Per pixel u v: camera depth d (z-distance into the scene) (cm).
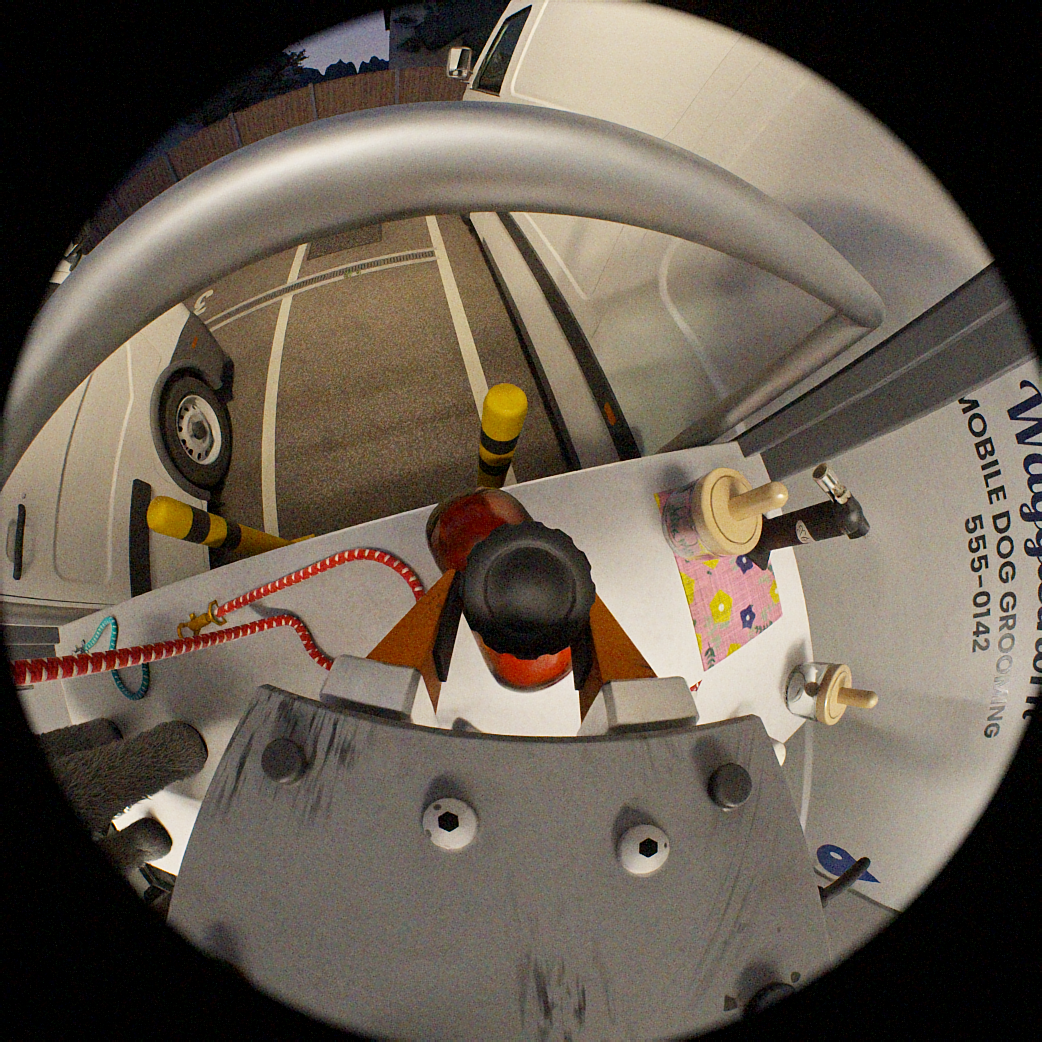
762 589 32.8
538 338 148.9
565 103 46.2
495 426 75.6
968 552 15.6
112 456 48.9
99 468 42.2
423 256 202.6
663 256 57.7
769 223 6.9
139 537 62.5
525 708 25.6
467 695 25.0
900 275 14.3
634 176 5.6
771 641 31.8
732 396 33.6
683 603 30.5
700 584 31.1
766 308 41.3
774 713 29.9
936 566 21.6
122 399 50.8
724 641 30.3
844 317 15.5
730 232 7.6
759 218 6.7
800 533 26.0
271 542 107.3
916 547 25.4
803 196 20.6
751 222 6.9
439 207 6.1
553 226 96.1
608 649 6.6
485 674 25.7
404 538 26.8
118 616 16.6
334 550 25.4
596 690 6.1
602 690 5.4
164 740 12.5
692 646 29.7
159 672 17.4
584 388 121.6
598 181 5.7
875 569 33.9
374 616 24.9
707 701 28.7
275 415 154.1
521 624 6.6
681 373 70.2
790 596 33.9
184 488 94.9
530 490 29.9
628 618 29.0
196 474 106.2
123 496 55.4
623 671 6.1
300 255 184.5
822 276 9.3
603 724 5.0
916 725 20.6
